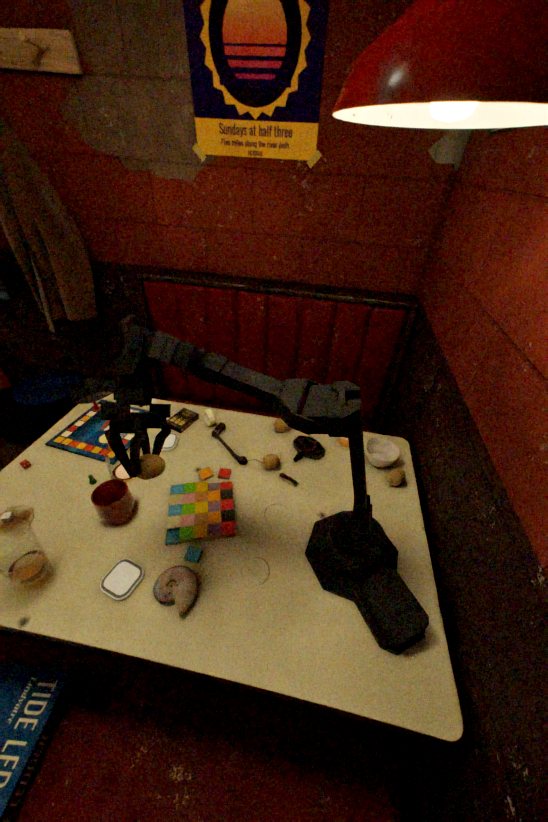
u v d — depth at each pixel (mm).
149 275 1330
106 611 626
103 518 780
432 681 568
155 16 963
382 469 951
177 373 1587
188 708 745
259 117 1049
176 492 828
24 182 1188
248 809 642
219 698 761
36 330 1763
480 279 745
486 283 712
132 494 838
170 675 791
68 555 707
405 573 712
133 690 765
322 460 967
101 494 834
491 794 473
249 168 1136
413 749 733
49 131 1186
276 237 1257
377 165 1068
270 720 736
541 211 559
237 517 802
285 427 1032
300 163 1102
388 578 649
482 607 546
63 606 630
